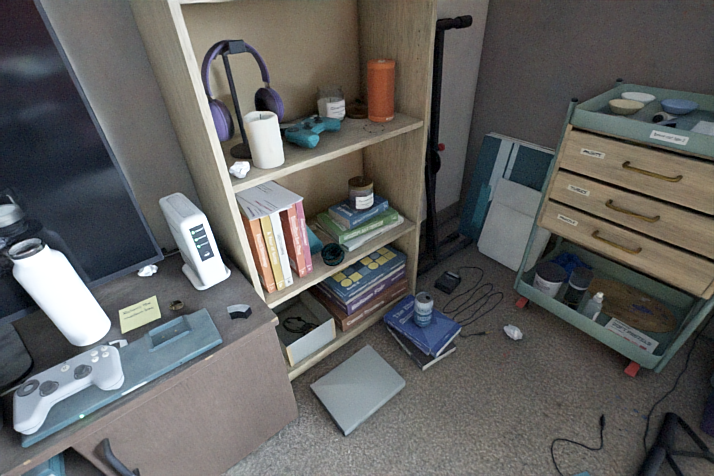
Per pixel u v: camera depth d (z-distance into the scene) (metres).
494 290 1.495
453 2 1.286
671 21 1.025
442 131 1.580
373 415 1.089
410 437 1.032
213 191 0.799
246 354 0.746
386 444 1.019
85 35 0.709
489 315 1.387
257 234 0.859
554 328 1.324
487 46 1.477
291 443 1.032
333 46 1.036
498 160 1.574
